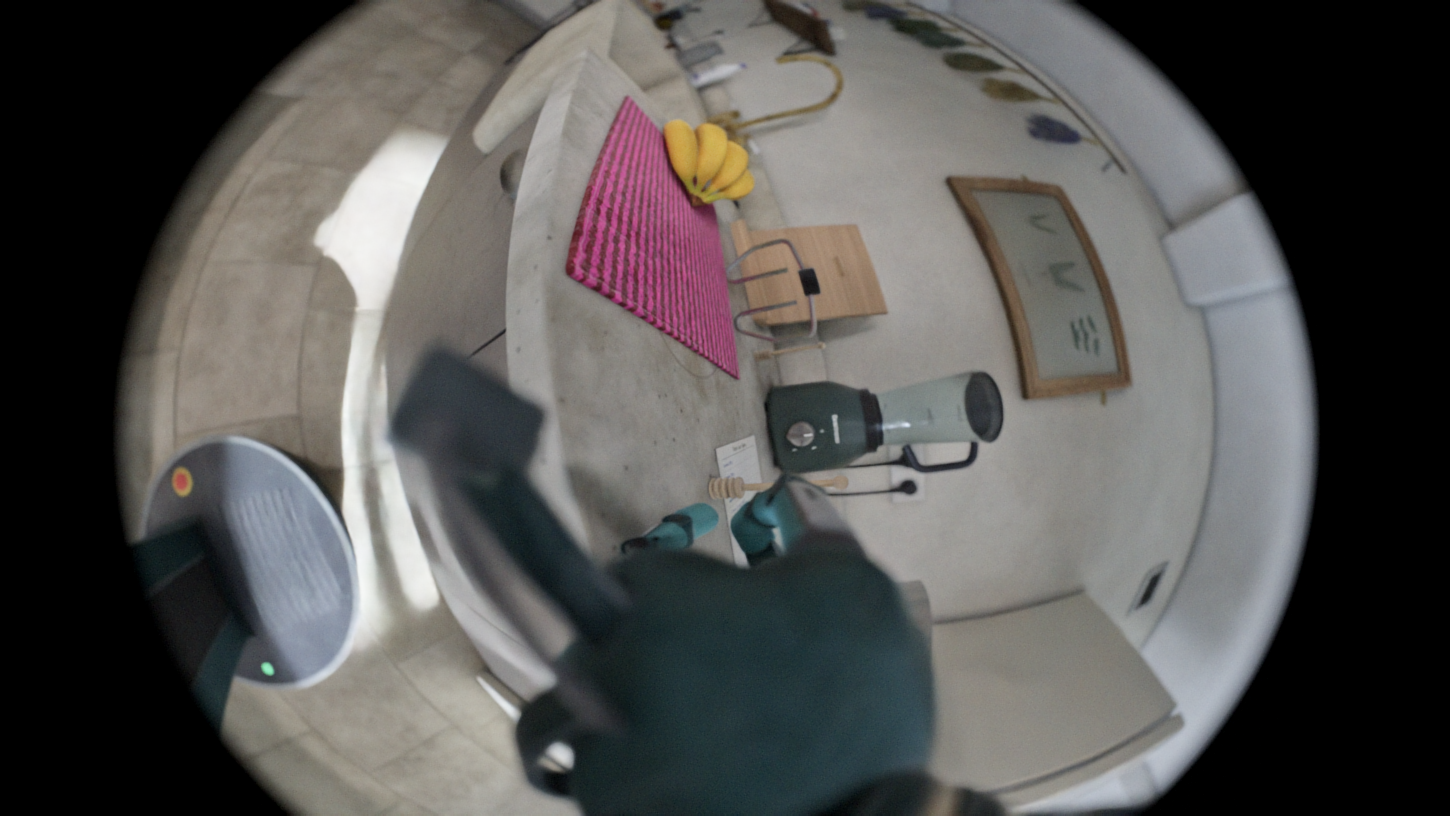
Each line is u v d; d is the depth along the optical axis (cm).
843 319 60.8
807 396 43.6
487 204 20.1
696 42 48.1
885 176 48.2
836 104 44.7
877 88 36.6
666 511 18.4
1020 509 48.7
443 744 26.4
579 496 12.3
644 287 18.3
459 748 29.6
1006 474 50.0
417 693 32.3
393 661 32.2
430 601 51.6
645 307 18.3
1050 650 28.1
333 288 30.5
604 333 15.0
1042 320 40.0
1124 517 31.5
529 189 11.5
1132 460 30.4
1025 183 29.3
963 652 43.8
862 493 61.9
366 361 44.9
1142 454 28.1
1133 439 30.0
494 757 36.8
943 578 58.0
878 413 41.3
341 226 24.8
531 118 17.0
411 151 32.3
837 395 42.2
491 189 19.8
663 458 19.0
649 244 19.4
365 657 25.2
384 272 44.6
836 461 43.3
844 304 50.6
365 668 23.2
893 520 62.4
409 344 31.9
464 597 36.8
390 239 42.6
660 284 20.4
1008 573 50.1
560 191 11.4
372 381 47.2
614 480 14.6
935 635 54.1
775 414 44.2
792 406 43.6
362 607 32.1
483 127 16.5
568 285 12.6
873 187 50.4
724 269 36.9
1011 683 27.0
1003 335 46.3
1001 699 24.6
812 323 34.5
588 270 13.4
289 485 17.0
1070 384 38.5
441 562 38.7
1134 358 27.0
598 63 10.8
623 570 5.0
